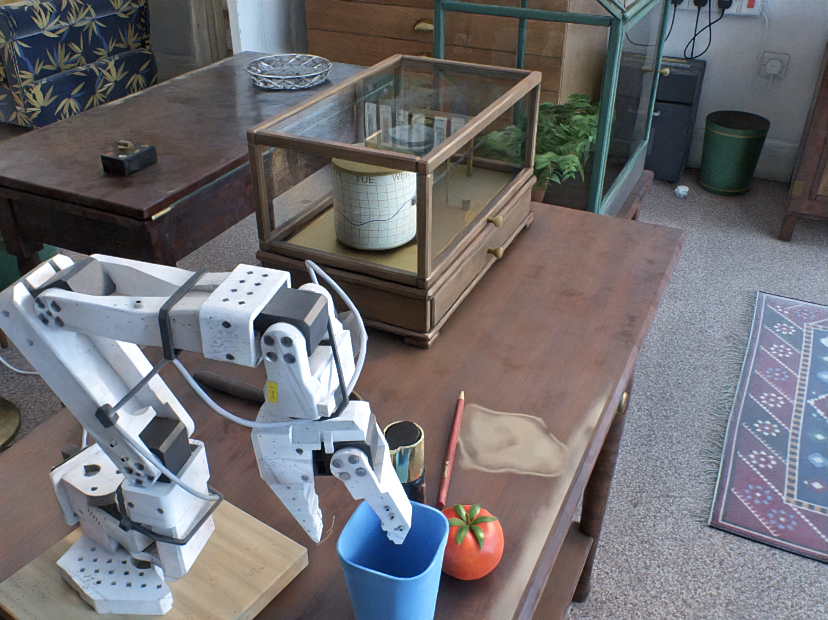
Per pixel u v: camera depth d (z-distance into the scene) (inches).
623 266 40.04
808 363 82.77
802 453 70.95
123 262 18.18
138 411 19.66
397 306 33.49
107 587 21.64
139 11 145.40
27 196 49.57
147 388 19.73
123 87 143.88
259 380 31.78
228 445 28.49
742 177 118.05
